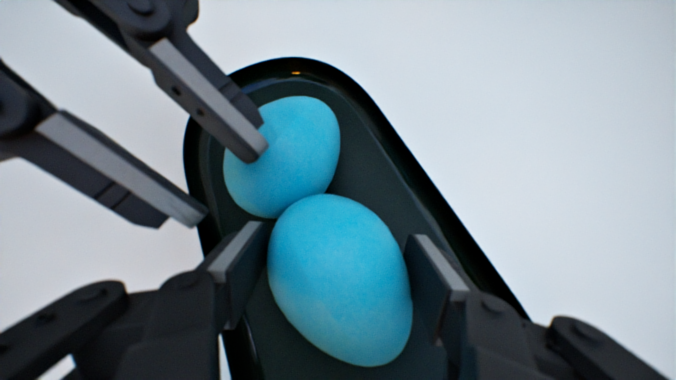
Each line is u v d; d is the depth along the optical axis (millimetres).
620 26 208
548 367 52
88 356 51
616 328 120
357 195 152
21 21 257
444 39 213
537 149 163
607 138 164
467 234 124
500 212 147
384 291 81
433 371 114
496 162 161
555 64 194
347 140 170
